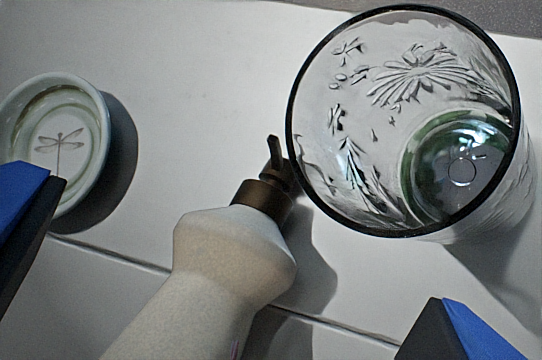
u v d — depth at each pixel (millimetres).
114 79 419
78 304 385
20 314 395
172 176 389
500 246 326
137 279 379
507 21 1352
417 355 83
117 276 383
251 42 397
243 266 300
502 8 1362
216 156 384
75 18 440
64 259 396
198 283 296
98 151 395
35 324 390
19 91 409
